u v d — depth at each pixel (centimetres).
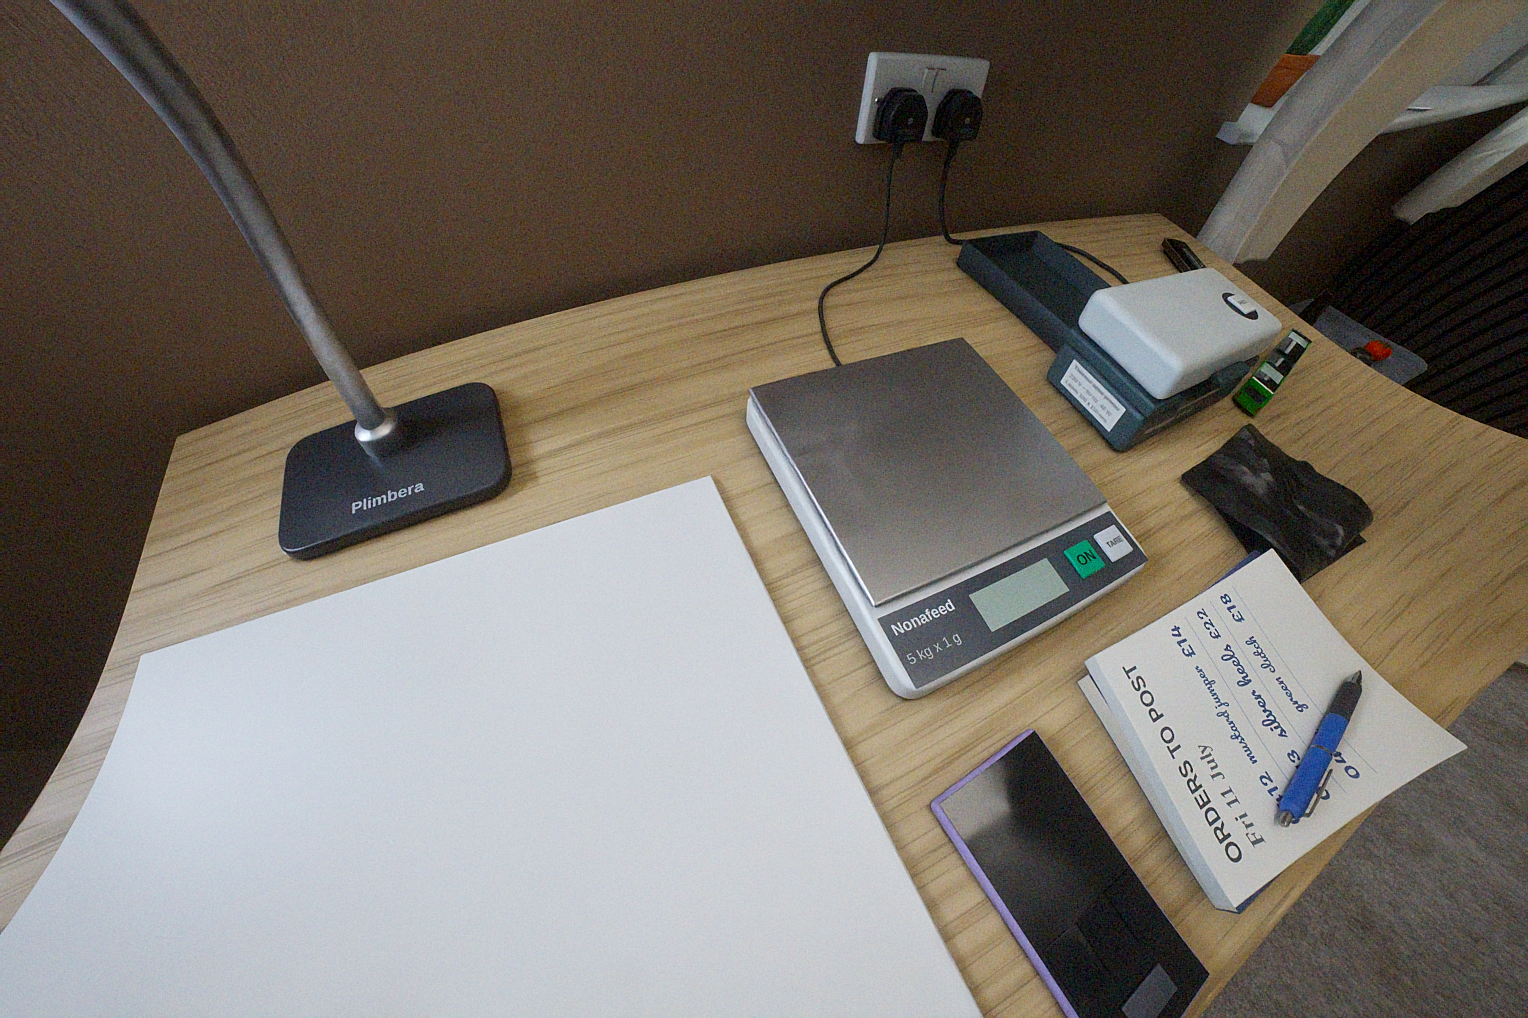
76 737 22.8
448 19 27.7
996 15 41.4
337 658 26.8
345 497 32.3
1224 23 50.7
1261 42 55.4
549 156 38.0
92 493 37.8
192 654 25.6
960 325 48.3
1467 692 27.9
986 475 33.6
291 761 23.1
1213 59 54.4
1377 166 99.4
